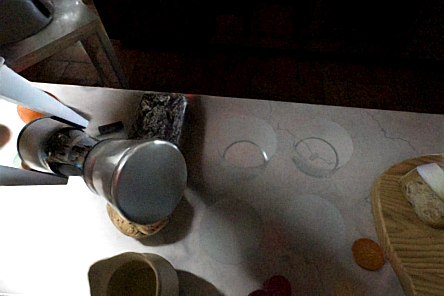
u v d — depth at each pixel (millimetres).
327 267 444
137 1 1602
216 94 1767
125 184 183
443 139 559
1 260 452
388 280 434
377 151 546
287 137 563
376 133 567
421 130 570
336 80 1821
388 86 1792
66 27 859
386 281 434
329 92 1770
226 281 435
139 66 1894
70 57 1940
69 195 506
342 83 1807
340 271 441
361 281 434
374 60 1884
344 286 431
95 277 332
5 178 242
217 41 1825
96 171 205
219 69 1872
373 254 449
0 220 484
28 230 475
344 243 462
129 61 1916
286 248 459
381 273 439
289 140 560
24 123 584
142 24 1737
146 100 559
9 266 447
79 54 1954
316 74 1846
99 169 202
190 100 611
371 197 493
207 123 581
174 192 218
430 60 1835
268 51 1916
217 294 426
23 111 517
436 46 1656
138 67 1887
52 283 435
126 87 1154
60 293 428
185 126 568
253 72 1857
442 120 581
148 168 195
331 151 547
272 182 516
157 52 1957
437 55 1710
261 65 1888
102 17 1721
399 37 1654
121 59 1926
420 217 451
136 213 193
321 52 1875
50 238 468
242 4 1767
